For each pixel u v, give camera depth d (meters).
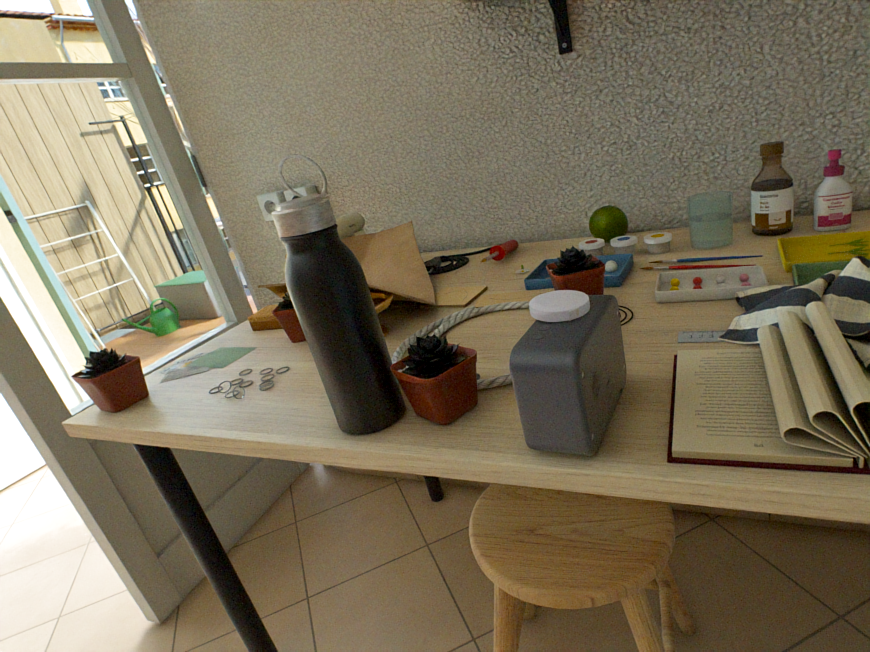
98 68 1.248
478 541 0.775
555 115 1.038
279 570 1.407
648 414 0.484
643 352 0.595
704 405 0.463
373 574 1.329
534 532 0.773
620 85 0.973
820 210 0.832
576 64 0.985
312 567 1.393
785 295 0.557
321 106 1.221
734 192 0.979
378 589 1.282
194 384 0.777
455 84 1.084
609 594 0.660
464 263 1.086
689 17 0.890
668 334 0.623
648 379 0.540
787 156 0.923
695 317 0.651
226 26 1.223
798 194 0.942
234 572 0.900
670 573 0.939
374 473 1.711
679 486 0.402
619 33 0.938
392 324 0.846
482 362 0.653
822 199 0.824
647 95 0.963
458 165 1.158
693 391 0.486
